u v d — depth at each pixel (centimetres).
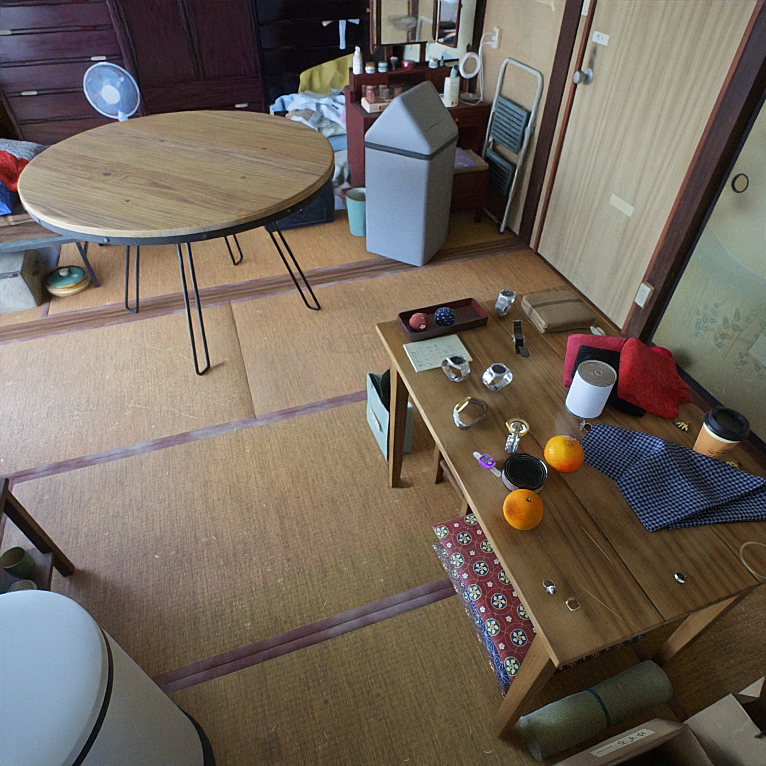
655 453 104.6
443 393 121.4
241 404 214.8
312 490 184.8
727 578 89.5
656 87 202.3
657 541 94.5
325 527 174.3
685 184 197.8
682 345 223.3
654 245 220.4
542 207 286.7
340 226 325.8
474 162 303.7
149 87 377.4
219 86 391.4
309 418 209.4
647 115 209.2
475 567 146.7
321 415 210.7
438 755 129.1
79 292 270.8
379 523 175.5
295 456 195.7
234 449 197.8
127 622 151.6
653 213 217.2
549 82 258.4
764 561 91.8
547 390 122.4
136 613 153.5
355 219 308.7
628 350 121.0
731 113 174.9
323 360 234.8
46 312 259.3
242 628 150.6
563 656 80.3
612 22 215.4
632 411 115.8
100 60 371.5
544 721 126.8
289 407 213.7
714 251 198.8
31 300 258.6
